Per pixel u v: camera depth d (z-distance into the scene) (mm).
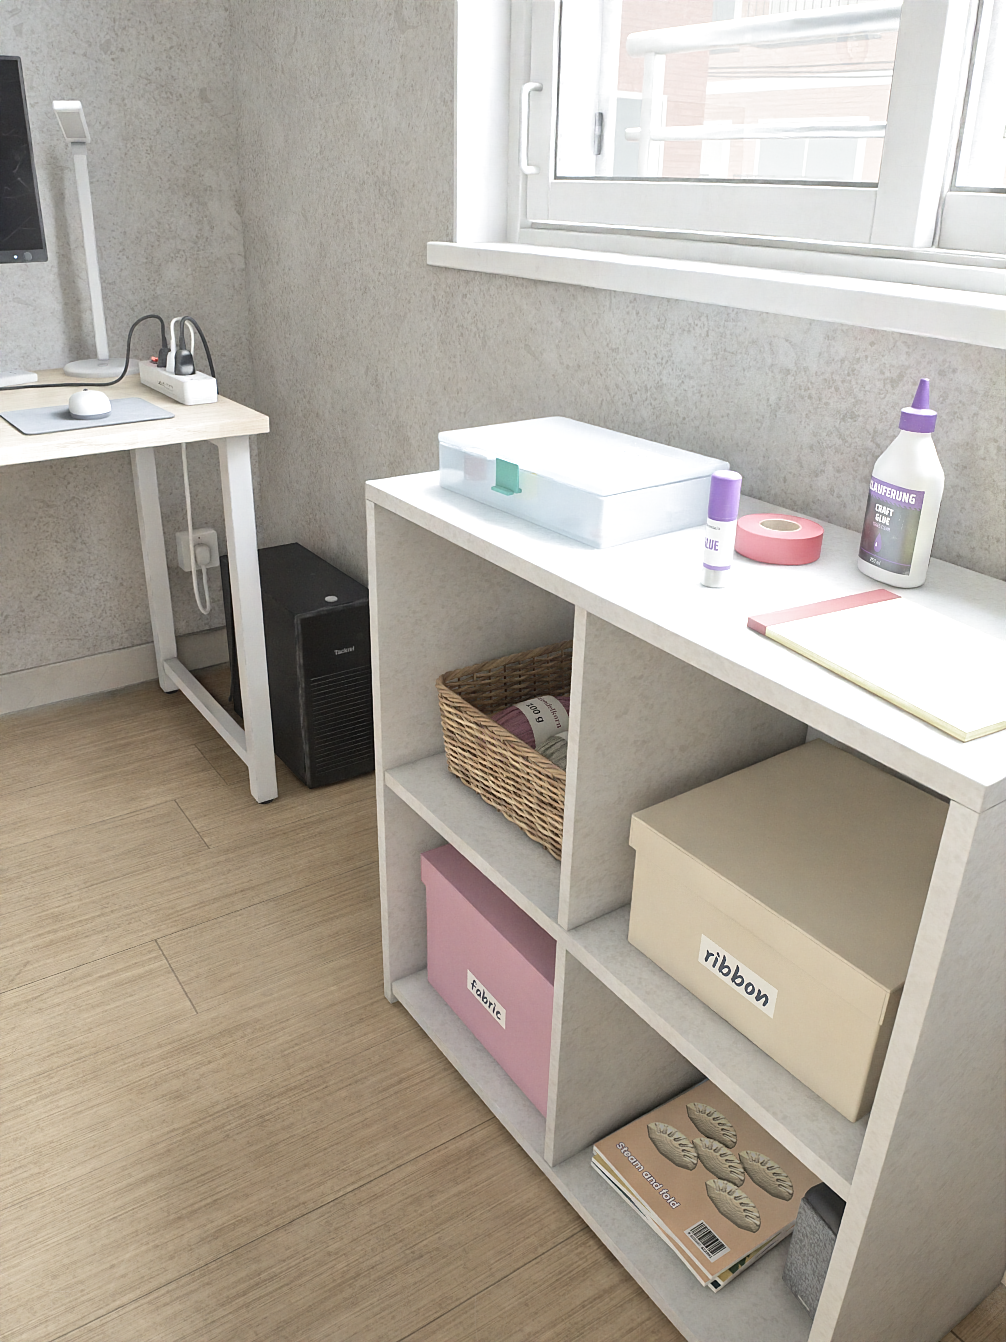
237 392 2310
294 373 2124
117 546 2285
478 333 1547
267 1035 1431
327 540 2174
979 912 666
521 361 1474
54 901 1684
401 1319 1066
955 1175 851
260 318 2207
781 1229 1097
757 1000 893
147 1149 1252
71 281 2033
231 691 2223
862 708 690
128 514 2272
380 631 1245
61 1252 1122
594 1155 1214
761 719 1102
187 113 2036
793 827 957
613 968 999
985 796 606
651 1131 1213
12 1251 1119
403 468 1832
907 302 929
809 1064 858
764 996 885
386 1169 1237
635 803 1033
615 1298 1092
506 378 1514
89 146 1960
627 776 1011
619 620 855
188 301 2176
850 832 951
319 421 2076
